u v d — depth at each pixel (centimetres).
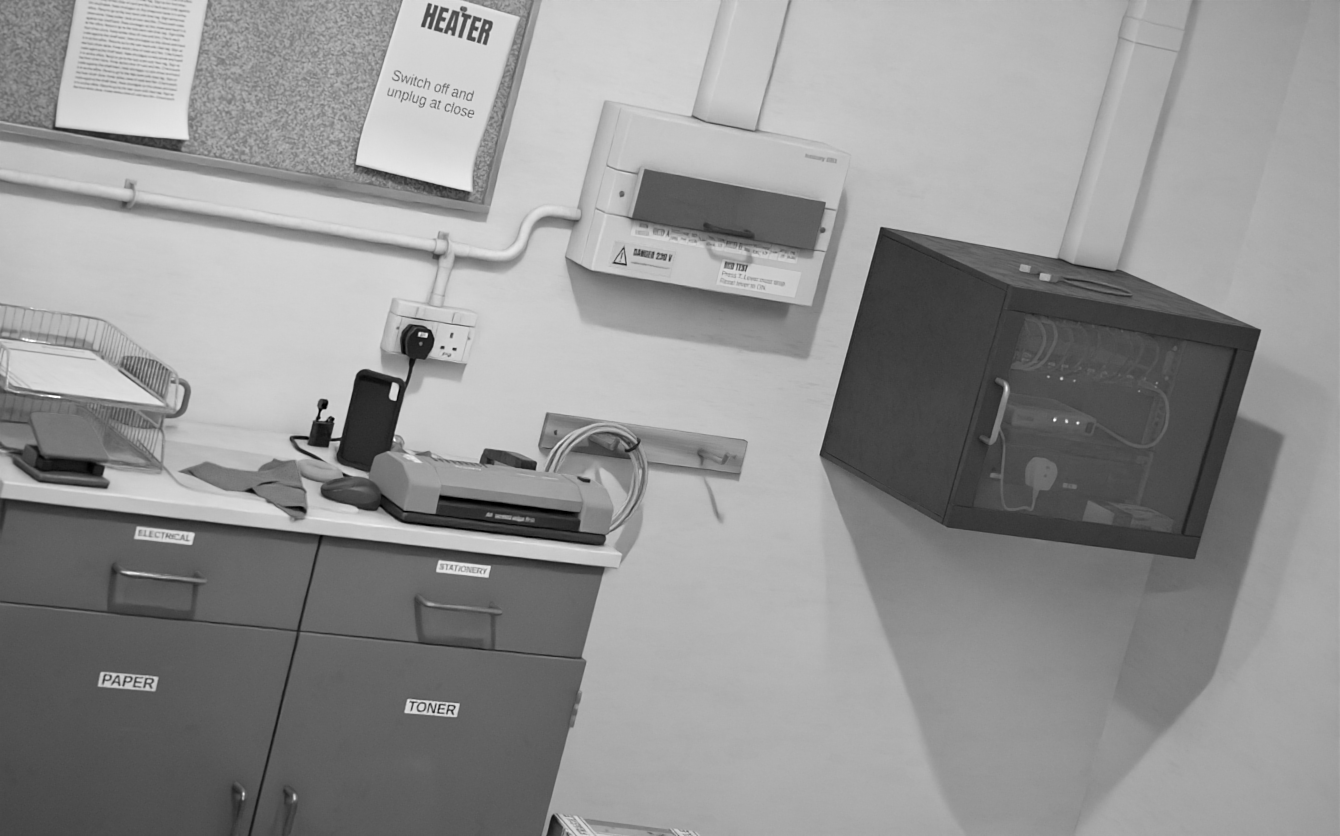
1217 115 653.1
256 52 556.4
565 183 591.1
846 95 612.9
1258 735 644.9
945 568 652.5
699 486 621.2
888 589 647.5
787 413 625.8
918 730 660.2
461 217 583.5
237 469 535.0
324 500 536.3
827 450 629.4
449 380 591.1
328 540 529.1
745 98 597.4
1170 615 669.4
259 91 558.6
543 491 548.6
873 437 618.1
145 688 521.0
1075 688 675.7
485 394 595.2
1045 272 613.5
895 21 613.4
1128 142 638.7
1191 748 659.9
